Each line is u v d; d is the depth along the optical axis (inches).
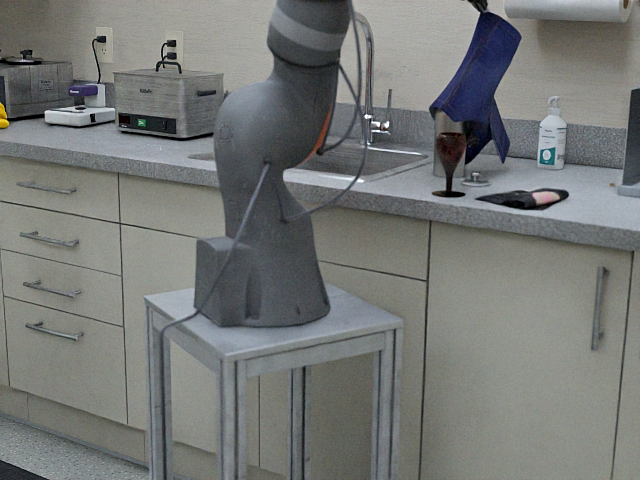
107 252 105.39
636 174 89.35
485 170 95.24
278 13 68.81
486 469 85.84
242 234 74.17
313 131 73.64
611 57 95.74
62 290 110.41
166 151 103.12
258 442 99.36
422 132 107.44
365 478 93.07
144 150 103.53
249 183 72.15
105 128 118.02
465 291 83.43
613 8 89.94
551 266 78.87
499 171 94.84
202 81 110.39
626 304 76.21
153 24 125.43
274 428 97.85
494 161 100.05
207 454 107.10
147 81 110.43
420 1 105.24
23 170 109.86
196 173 94.53
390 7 107.26
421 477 89.65
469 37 103.10
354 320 75.80
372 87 107.08
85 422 116.76
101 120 120.48
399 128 108.85
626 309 76.30
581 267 77.55
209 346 70.75
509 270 80.89
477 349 83.94
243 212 73.42
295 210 74.36
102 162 100.90
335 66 71.84
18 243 112.79
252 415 99.05
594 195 84.77
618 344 77.20
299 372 88.77
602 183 89.87
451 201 81.70
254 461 100.16
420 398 87.99
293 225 74.11
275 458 98.57
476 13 102.16
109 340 107.97
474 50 88.57
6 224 113.24
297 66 69.72
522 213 77.83
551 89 99.55
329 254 90.11
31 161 108.87
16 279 114.25
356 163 107.75
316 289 76.08
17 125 119.40
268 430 98.32
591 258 76.97
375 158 106.42
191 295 81.19
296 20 67.85
